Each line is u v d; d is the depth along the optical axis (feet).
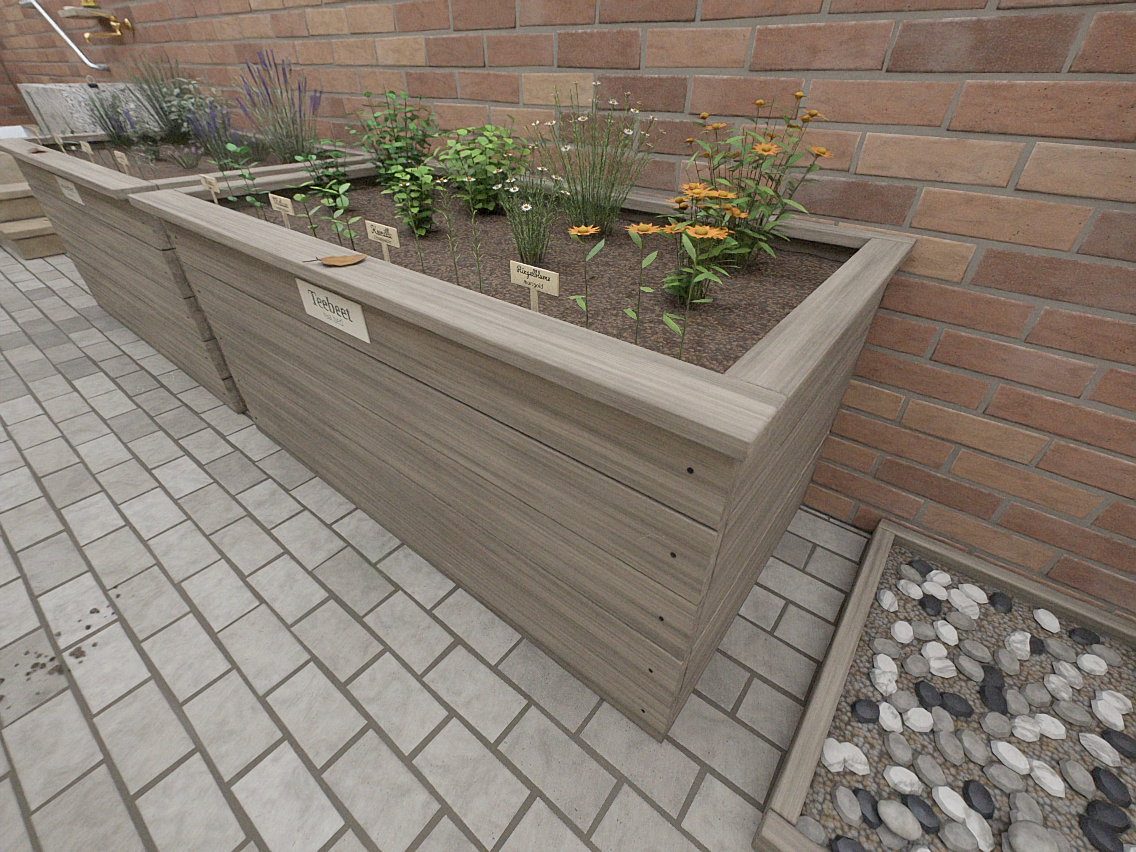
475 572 3.439
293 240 2.943
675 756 2.872
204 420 5.537
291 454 4.972
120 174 4.629
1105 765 2.741
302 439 4.519
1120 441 2.975
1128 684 3.114
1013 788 2.621
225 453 5.068
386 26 4.996
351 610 3.624
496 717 3.035
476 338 1.963
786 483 2.998
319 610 3.616
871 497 4.104
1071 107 2.502
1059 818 2.546
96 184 4.317
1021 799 2.577
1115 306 2.733
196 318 4.941
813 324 2.040
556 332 1.954
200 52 7.416
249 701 3.097
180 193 3.977
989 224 2.895
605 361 1.764
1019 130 2.648
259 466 4.911
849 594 3.659
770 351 1.839
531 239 3.199
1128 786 2.661
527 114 4.454
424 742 2.921
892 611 3.501
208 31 7.026
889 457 3.871
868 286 2.407
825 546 4.151
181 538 4.148
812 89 3.118
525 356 1.829
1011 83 2.590
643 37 3.585
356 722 3.004
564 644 3.087
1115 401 2.911
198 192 4.094
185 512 4.399
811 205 3.407
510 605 3.327
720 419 1.478
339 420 3.715
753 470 1.951
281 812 2.638
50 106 8.001
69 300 8.268
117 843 2.523
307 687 3.170
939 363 3.376
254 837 2.554
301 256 2.698
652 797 2.709
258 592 3.739
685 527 1.924
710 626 2.622
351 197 4.773
